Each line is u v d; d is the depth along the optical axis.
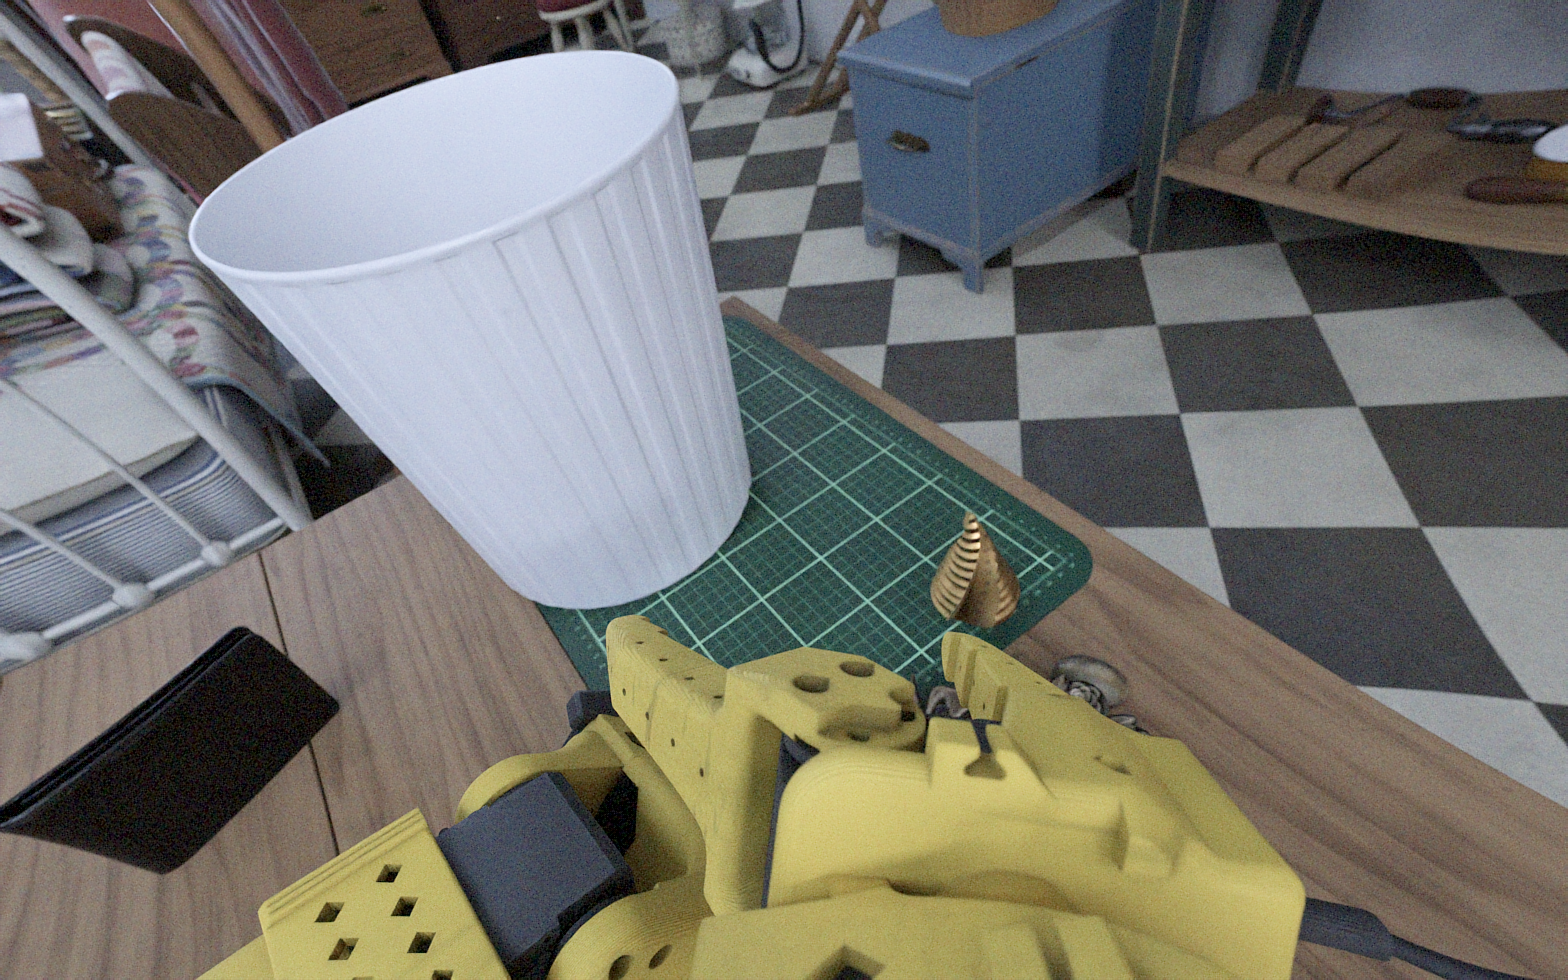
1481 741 1.109
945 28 1.940
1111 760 0.107
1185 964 0.080
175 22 1.183
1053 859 0.099
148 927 0.460
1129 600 0.478
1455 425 1.476
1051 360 1.819
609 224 0.373
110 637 0.630
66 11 2.447
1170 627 0.461
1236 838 0.105
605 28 4.580
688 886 0.165
